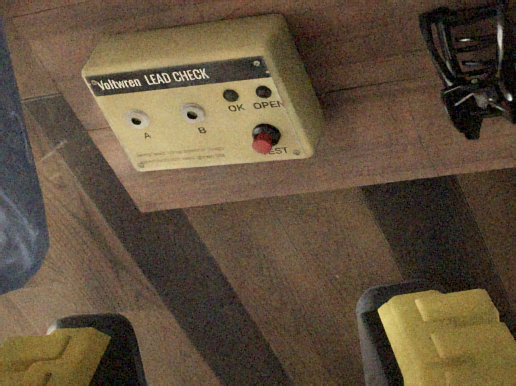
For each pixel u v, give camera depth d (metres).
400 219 1.954
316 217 1.999
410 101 0.779
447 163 0.811
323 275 2.104
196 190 0.892
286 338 2.264
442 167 0.815
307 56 0.773
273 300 2.190
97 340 0.184
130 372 0.185
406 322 0.176
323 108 0.802
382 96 0.782
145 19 0.783
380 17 0.736
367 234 1.999
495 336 0.168
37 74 1.912
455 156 0.805
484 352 0.165
